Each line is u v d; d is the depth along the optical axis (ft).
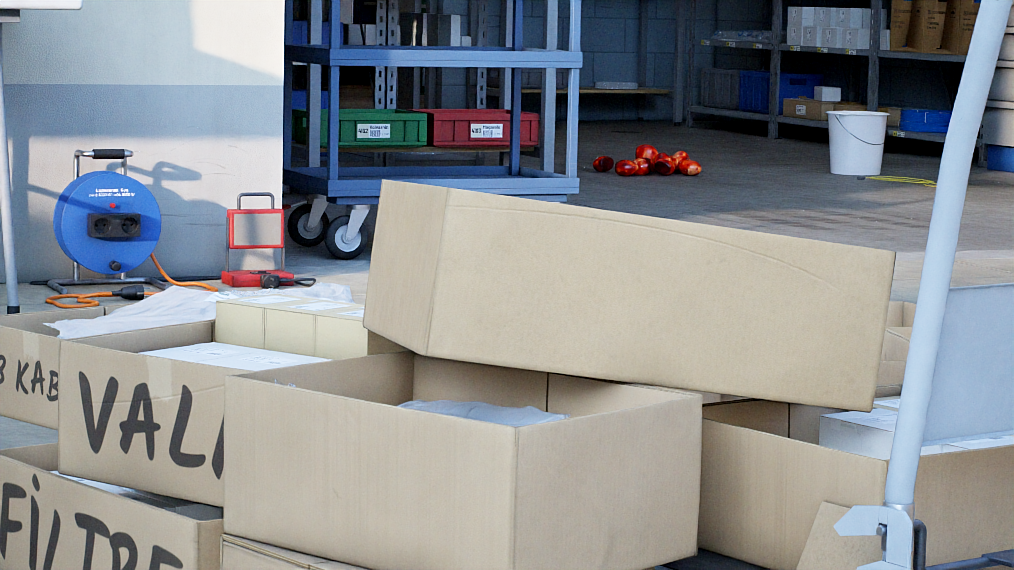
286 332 10.005
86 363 9.503
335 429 8.234
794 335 8.740
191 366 9.124
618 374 8.605
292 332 9.985
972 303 7.882
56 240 20.333
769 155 38.294
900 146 41.356
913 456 7.784
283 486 8.439
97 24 20.252
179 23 20.518
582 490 7.974
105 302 19.151
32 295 19.470
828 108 41.357
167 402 9.232
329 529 8.300
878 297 8.806
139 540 9.187
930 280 7.643
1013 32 35.301
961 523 8.406
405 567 8.072
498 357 8.504
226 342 10.219
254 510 8.550
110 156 19.852
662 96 46.469
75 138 20.294
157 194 20.618
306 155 27.690
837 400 8.798
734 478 8.780
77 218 19.710
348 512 8.231
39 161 20.201
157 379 9.245
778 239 8.700
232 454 8.604
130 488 9.435
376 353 9.792
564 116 47.093
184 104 20.616
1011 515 8.549
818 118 41.388
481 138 28.528
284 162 23.450
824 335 8.765
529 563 7.821
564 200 23.137
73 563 9.589
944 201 7.578
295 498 8.403
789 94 43.090
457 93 46.188
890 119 40.208
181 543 8.965
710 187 31.768
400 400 9.272
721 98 44.780
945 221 7.590
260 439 8.496
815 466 8.427
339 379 9.029
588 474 7.987
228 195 20.858
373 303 9.471
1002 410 8.120
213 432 9.111
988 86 7.477
